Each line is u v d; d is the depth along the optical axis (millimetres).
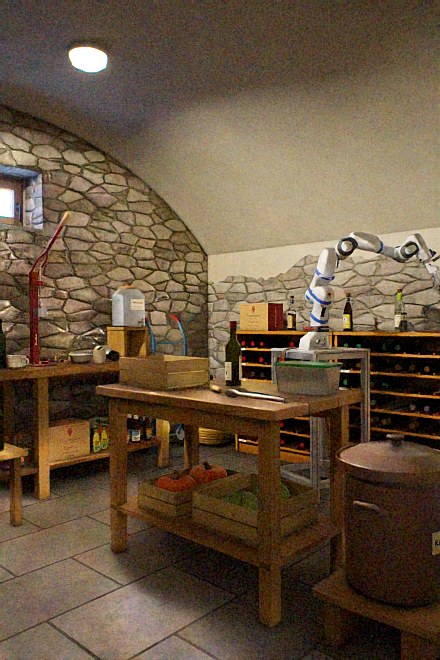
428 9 2372
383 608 1696
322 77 2926
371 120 3139
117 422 2491
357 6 2417
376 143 3288
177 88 3252
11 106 3647
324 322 3297
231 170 4002
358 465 1741
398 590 1691
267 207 4223
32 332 3496
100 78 3217
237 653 1744
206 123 3572
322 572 2299
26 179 4009
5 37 2711
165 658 1720
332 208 3927
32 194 3951
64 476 3749
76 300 4069
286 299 4487
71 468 3952
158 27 2674
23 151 3751
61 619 1949
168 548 2552
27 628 1893
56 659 1719
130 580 2239
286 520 2131
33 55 2942
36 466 3261
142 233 4527
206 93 3257
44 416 3264
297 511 2193
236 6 2487
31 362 3512
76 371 3379
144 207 4540
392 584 1696
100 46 2832
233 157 3857
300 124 3342
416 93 2866
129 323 3997
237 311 4861
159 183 4481
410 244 3312
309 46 2718
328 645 1783
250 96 3206
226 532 2119
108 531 2763
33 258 3812
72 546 2581
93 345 4182
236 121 3475
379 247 3372
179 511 2306
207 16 2573
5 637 1840
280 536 1918
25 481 3637
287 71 2934
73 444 3481
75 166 4053
